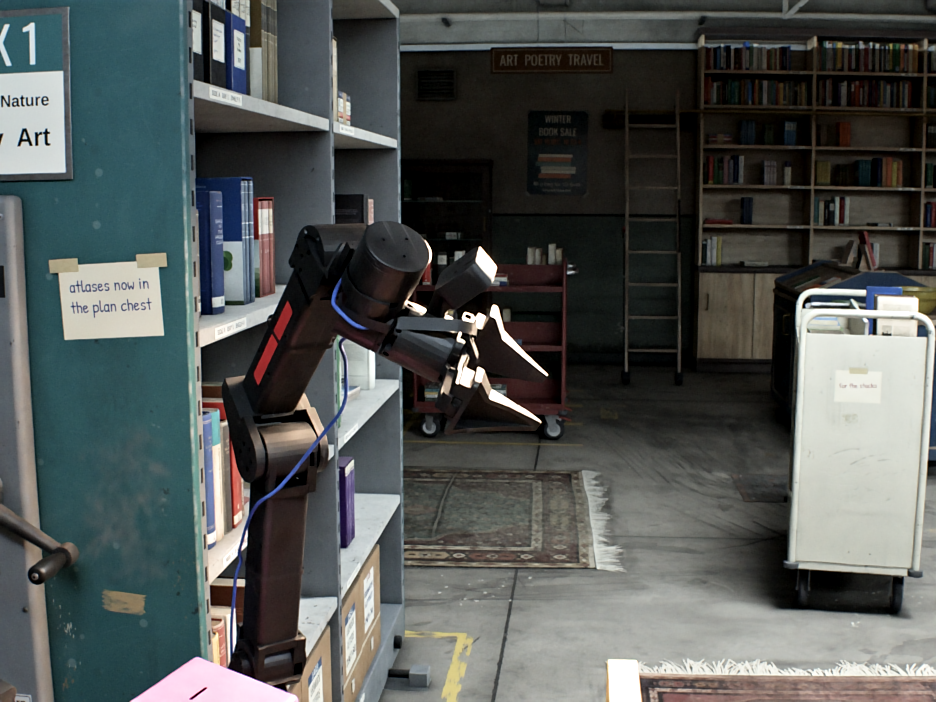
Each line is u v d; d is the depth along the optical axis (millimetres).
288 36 2383
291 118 2088
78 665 1630
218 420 1772
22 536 1523
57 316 1555
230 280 1976
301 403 1220
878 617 3687
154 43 1486
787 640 3513
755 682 3198
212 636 1778
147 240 1525
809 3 8866
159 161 1508
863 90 8656
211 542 1745
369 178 3309
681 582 4077
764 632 3585
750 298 8873
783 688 3151
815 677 3219
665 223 9251
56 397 1573
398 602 3486
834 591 3949
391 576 3476
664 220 8518
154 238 1524
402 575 3478
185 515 1576
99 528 1594
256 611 1223
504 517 4923
